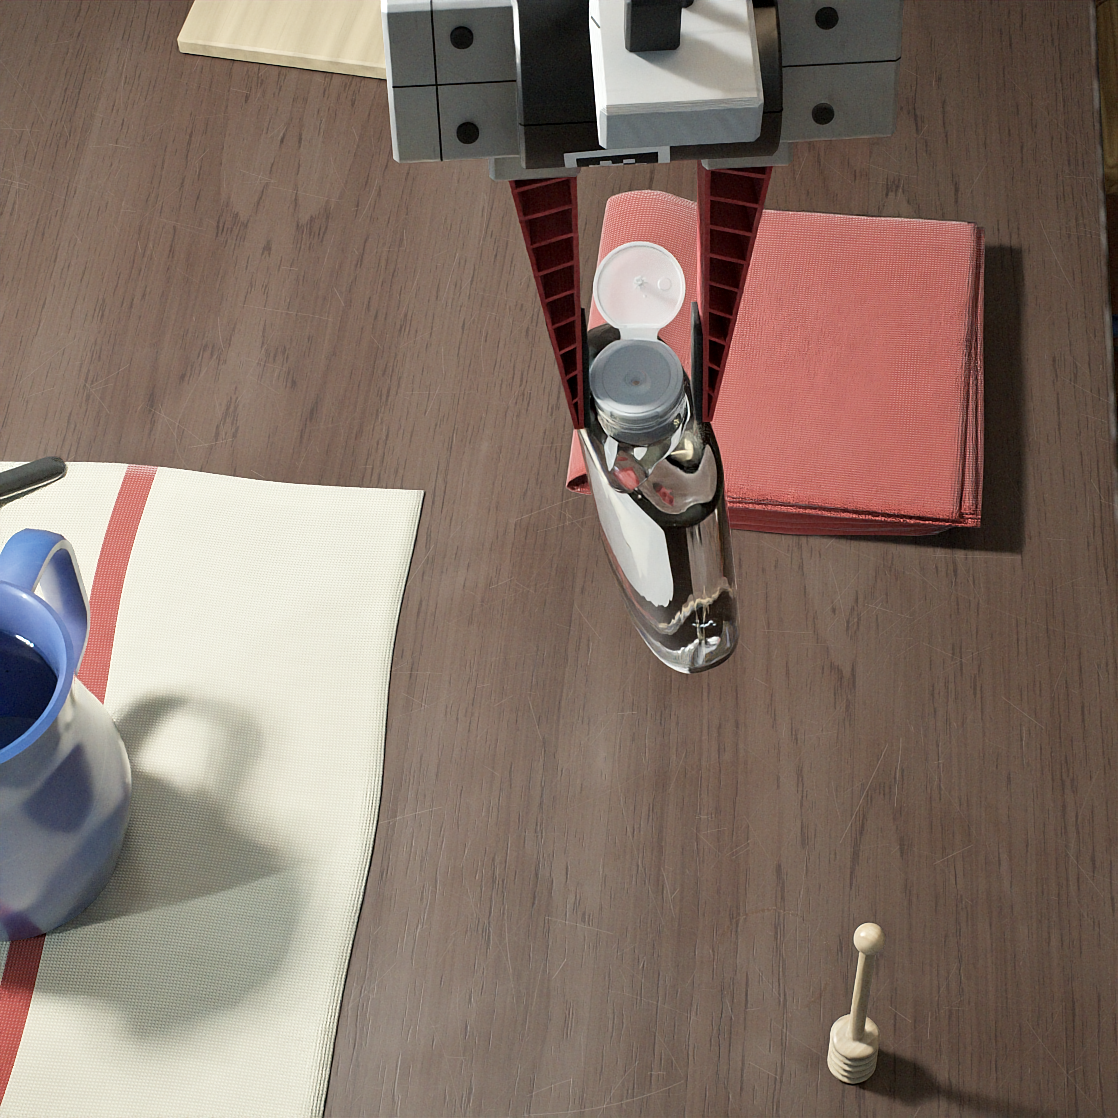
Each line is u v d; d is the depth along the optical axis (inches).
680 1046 42.81
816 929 44.08
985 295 52.92
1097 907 44.20
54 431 51.32
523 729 46.72
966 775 45.89
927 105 56.39
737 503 48.73
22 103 57.17
